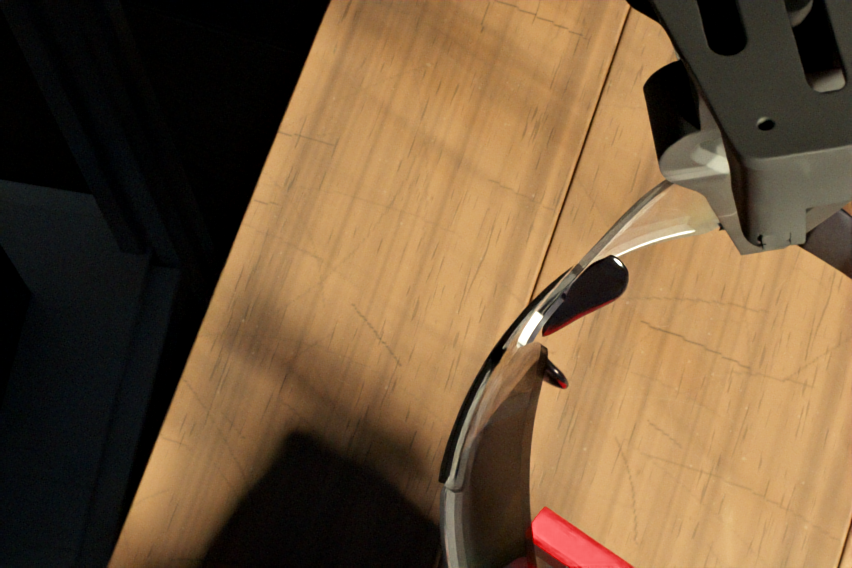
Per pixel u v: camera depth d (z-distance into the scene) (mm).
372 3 676
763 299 636
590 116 659
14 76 1524
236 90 1511
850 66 367
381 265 646
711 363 630
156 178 1208
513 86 664
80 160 1179
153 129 1184
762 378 628
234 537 619
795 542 610
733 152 362
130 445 1280
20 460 1268
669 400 627
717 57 372
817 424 622
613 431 624
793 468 618
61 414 1277
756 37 374
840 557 609
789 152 358
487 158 656
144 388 1291
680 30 377
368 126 661
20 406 1280
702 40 375
